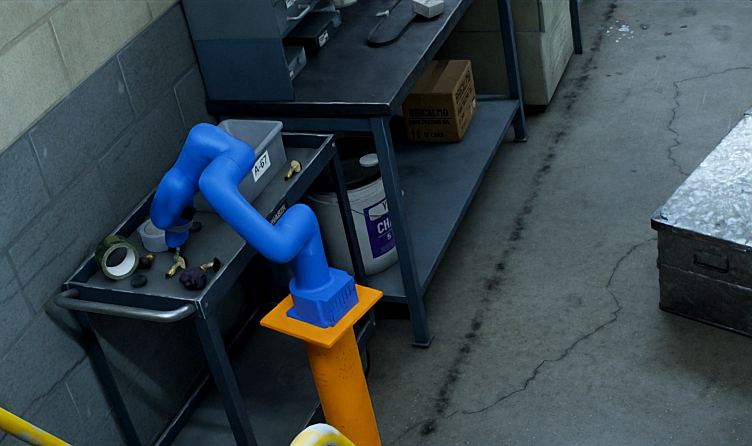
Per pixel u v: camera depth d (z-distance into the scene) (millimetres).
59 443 1475
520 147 4509
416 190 3983
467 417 3232
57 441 1472
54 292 2670
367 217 3464
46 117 2611
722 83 4664
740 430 2971
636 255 3746
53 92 2630
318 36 3424
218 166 2389
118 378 2935
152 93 3024
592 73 4956
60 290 2694
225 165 2396
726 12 5265
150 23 2998
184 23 3154
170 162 3129
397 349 3559
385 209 3496
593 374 3285
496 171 4383
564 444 3064
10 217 2507
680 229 3242
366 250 3530
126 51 2899
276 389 3223
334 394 2703
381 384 3428
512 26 4299
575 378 3286
